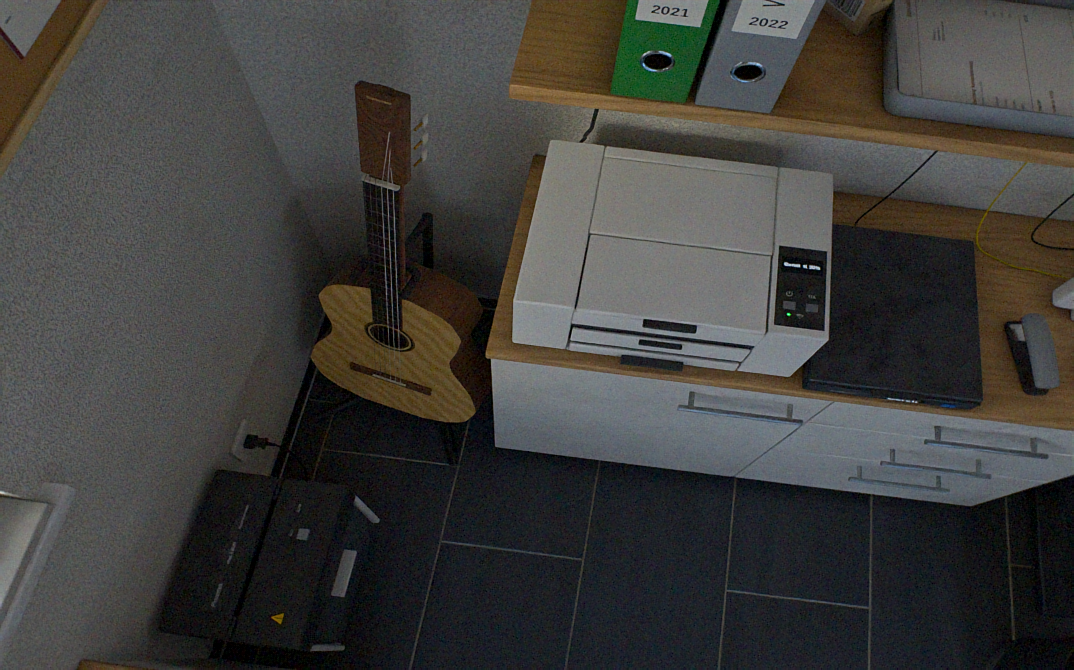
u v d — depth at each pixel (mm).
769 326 1141
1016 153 892
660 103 889
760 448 1642
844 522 1940
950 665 1805
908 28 942
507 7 1142
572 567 1867
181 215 1241
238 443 1625
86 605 1177
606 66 908
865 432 1456
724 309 1149
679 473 1976
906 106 872
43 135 895
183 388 1362
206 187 1304
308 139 1518
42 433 998
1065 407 1293
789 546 1909
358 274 1440
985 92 903
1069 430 1298
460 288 1557
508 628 1803
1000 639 1834
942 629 1839
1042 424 1286
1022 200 1421
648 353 1261
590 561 1875
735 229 1209
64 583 1109
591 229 1199
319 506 1483
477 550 1875
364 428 1993
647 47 816
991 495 1777
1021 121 871
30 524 977
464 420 1835
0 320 885
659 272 1171
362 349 1711
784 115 888
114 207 1060
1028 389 1295
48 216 932
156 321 1228
